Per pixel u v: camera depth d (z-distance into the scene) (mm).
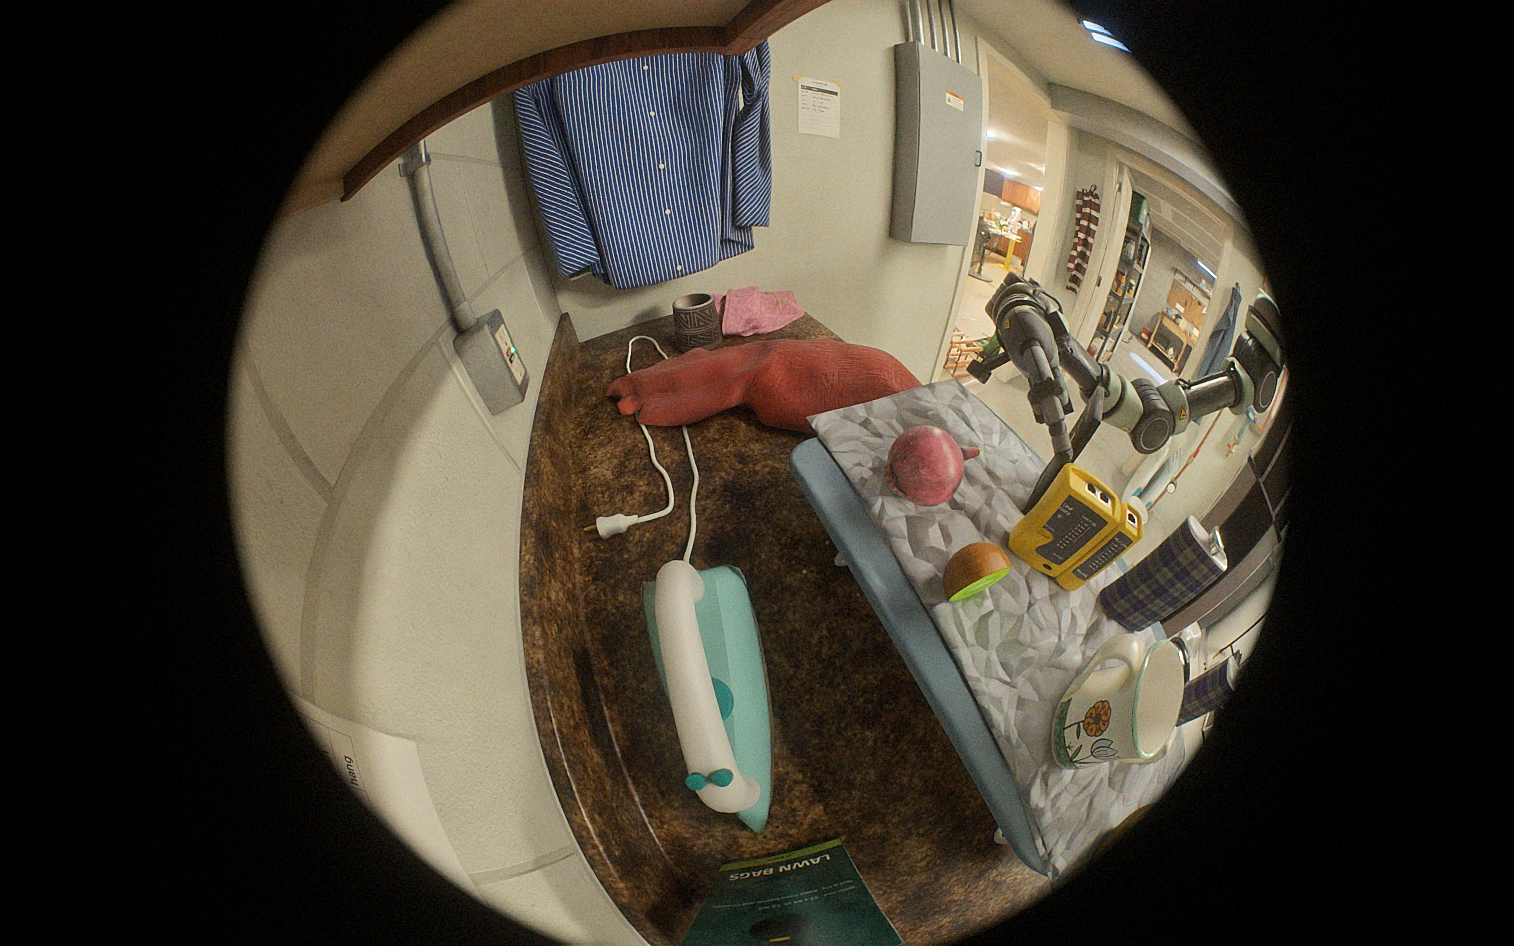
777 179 725
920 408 376
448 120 60
